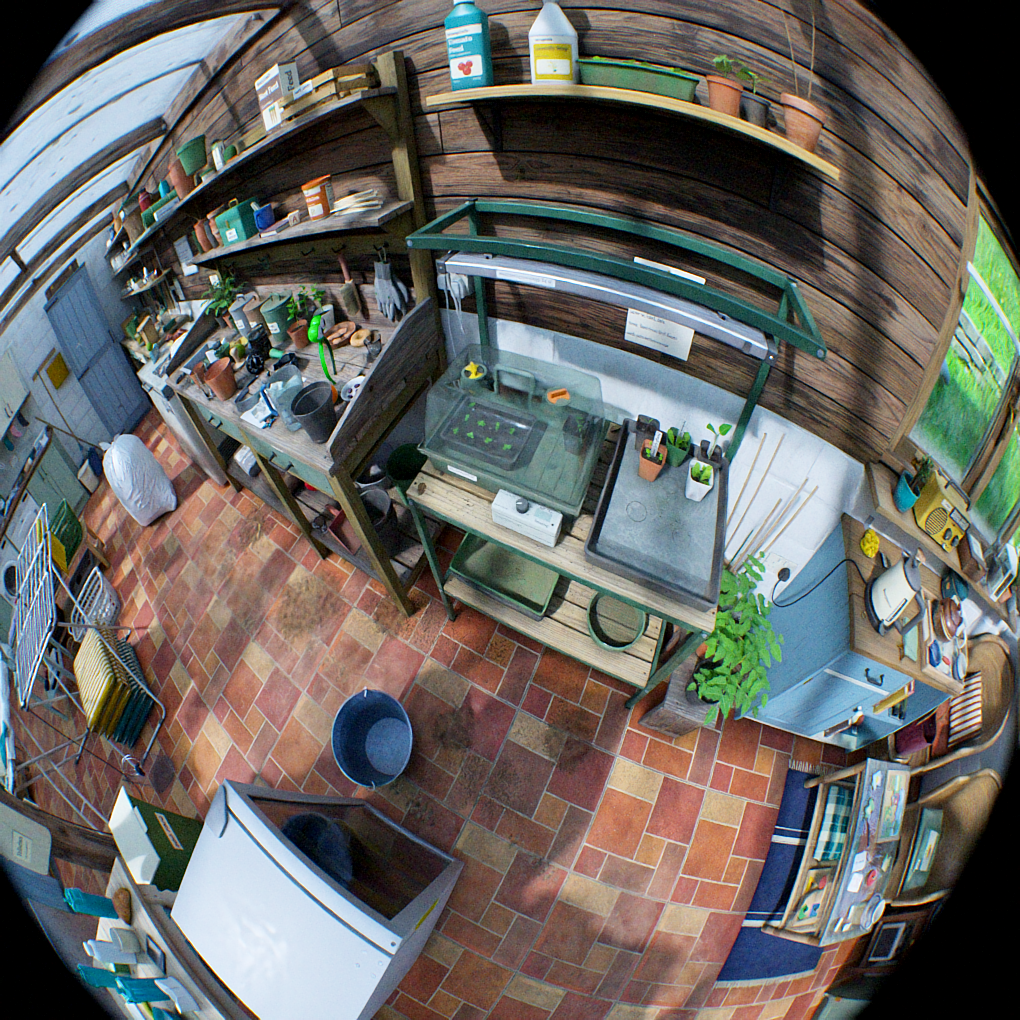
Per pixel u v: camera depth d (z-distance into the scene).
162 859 0.601
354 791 1.227
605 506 0.935
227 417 1.167
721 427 0.820
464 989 0.729
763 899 0.698
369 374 0.981
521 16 0.450
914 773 0.492
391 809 1.187
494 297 1.079
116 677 1.129
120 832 0.571
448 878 0.813
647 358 0.955
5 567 1.240
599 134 0.609
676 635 1.219
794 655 0.917
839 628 0.692
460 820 1.157
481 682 1.466
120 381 2.688
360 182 0.966
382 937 0.388
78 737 1.026
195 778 1.182
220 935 0.319
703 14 0.269
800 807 0.879
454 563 1.352
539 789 1.202
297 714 1.411
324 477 1.033
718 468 0.924
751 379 0.800
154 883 0.522
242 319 1.471
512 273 0.629
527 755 1.282
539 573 1.341
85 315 1.953
